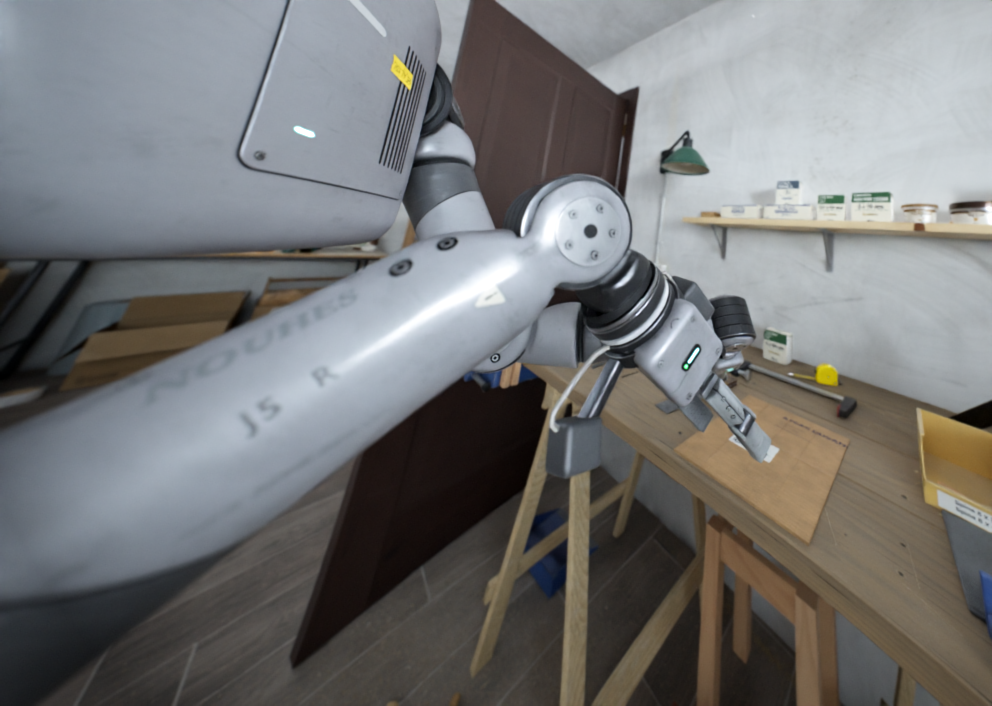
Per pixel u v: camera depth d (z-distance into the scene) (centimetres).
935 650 29.7
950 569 37.2
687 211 148.0
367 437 11.7
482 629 83.7
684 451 50.2
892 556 37.5
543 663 85.4
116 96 12.2
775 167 123.6
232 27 14.6
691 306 20.3
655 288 19.9
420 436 102.0
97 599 8.7
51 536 8.3
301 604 95.4
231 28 14.6
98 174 12.2
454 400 110.0
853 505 43.9
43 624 8.3
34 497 8.4
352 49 20.4
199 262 249.0
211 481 9.3
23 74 11.1
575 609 66.9
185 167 13.7
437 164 38.8
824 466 50.6
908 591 34.0
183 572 9.6
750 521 40.3
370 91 22.6
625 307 18.8
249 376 10.1
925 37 99.6
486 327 13.6
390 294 12.1
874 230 87.4
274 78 16.2
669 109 170.5
